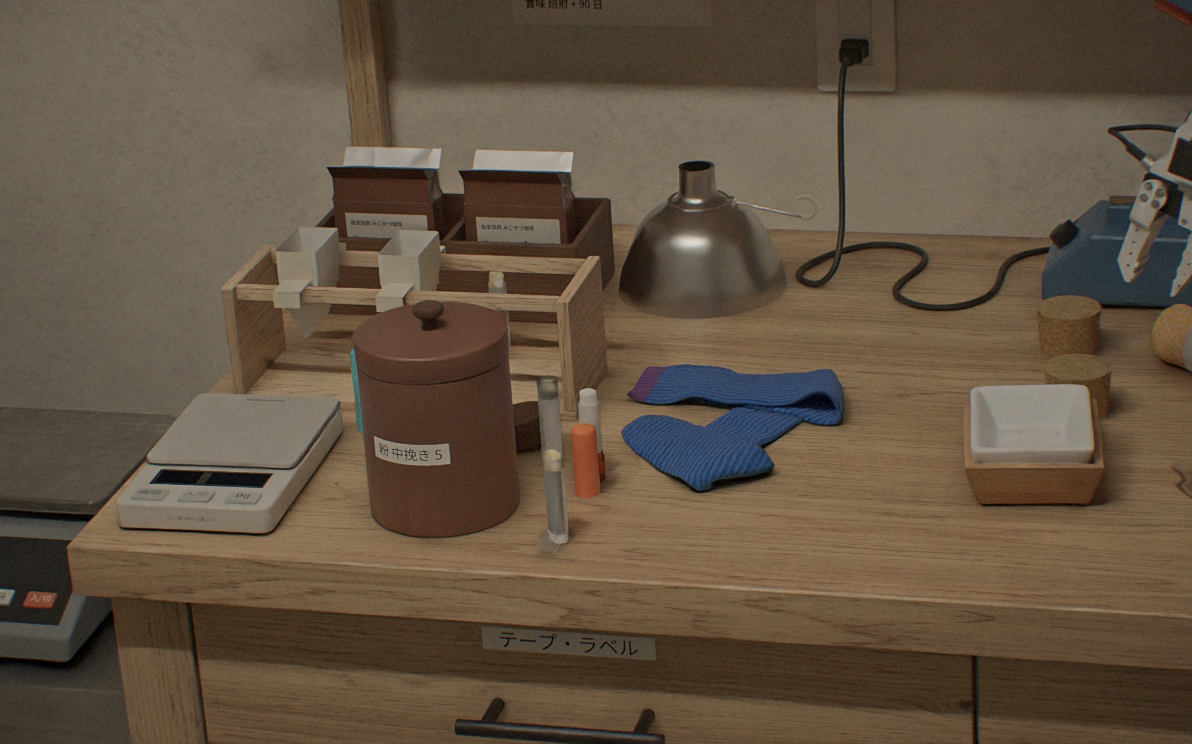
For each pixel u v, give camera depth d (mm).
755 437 2286
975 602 2034
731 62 2676
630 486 2236
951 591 2050
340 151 2808
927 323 2492
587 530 2172
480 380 2140
